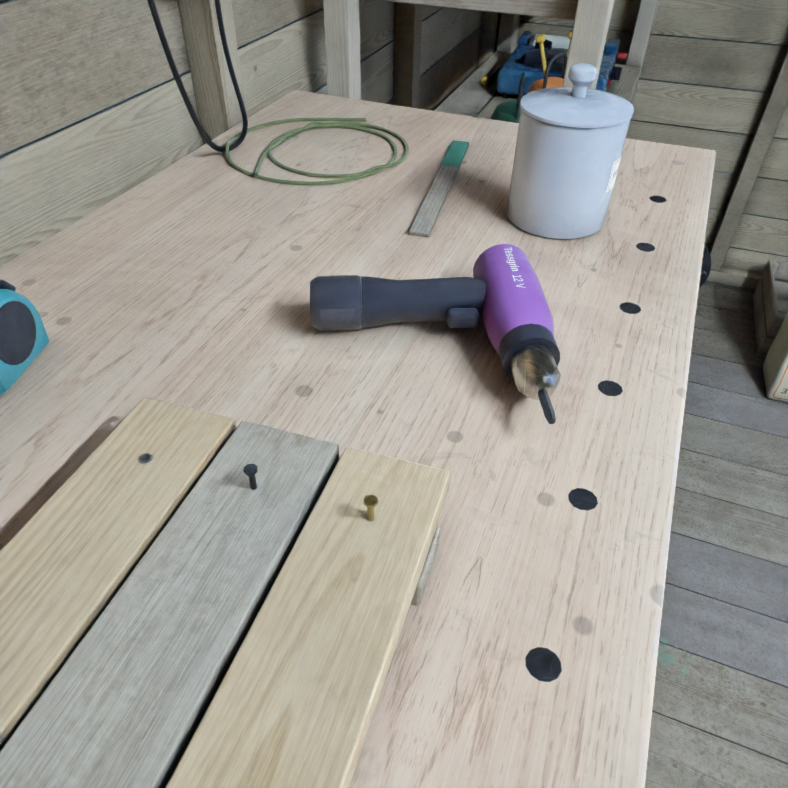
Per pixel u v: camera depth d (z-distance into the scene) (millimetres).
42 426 480
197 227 708
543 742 323
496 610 374
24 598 335
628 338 569
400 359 543
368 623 326
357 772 312
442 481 395
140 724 290
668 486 445
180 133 912
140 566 349
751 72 1978
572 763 316
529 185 676
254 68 1032
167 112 878
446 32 1797
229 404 500
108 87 779
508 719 330
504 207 752
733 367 1990
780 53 1928
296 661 311
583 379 527
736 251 2297
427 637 362
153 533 368
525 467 456
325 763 279
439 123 947
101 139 788
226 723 290
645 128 2169
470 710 333
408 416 492
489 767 314
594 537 413
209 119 932
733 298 2269
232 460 406
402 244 687
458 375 529
